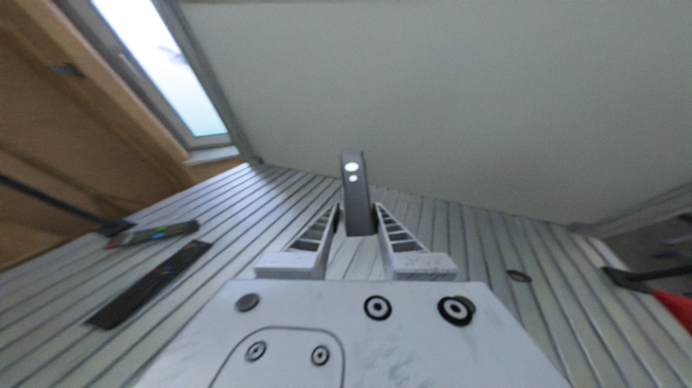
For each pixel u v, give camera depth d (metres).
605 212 0.475
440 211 0.574
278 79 0.470
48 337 0.275
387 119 0.463
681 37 0.245
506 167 0.464
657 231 1.581
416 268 0.065
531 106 0.352
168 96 1.019
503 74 0.329
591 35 0.266
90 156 1.054
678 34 0.244
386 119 0.464
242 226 0.479
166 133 1.014
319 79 0.438
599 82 0.300
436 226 0.517
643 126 0.325
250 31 0.403
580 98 0.322
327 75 0.425
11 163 0.850
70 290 0.334
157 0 0.382
